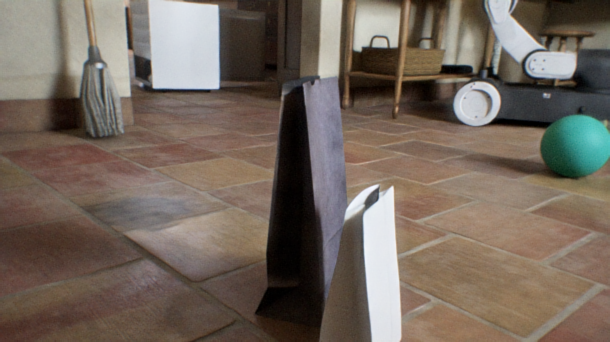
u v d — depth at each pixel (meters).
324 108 0.710
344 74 2.690
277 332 0.664
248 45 3.639
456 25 3.373
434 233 1.032
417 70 2.605
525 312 0.748
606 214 1.207
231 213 1.085
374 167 1.539
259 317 0.696
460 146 1.911
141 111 2.333
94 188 1.212
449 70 2.827
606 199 1.326
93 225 0.988
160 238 0.941
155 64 2.957
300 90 0.648
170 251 0.888
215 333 0.658
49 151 1.530
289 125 0.643
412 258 0.907
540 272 0.881
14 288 0.748
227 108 2.573
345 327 0.570
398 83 2.456
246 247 0.918
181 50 3.009
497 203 1.248
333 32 2.638
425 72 2.658
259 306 0.700
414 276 0.839
